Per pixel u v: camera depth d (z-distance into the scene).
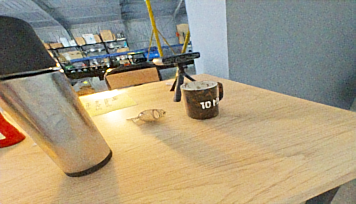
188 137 0.299
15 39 0.151
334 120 0.287
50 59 0.182
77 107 0.208
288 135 0.263
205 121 0.350
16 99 0.162
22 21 0.159
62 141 0.199
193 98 0.330
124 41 9.232
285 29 0.824
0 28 0.142
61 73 0.193
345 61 1.088
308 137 0.252
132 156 0.266
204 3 0.815
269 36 0.815
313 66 1.016
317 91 1.149
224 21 0.722
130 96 0.626
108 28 8.686
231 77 0.862
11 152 0.332
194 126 0.335
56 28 7.999
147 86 0.754
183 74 0.510
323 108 0.334
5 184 0.242
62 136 0.196
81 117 0.213
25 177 0.251
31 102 0.168
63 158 0.210
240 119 0.337
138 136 0.326
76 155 0.214
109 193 0.200
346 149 0.218
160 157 0.254
